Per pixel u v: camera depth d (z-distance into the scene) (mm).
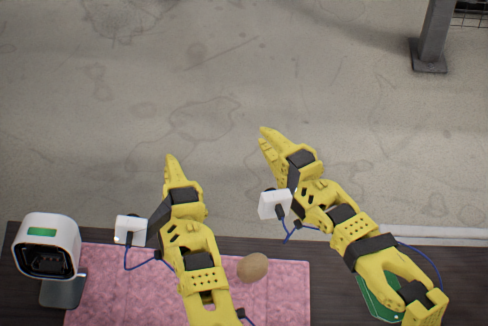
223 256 1499
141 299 1424
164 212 1159
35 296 1409
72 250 1309
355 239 1188
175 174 1219
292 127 2603
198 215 1199
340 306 1455
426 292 1146
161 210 1160
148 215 2337
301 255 1519
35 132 2493
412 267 1172
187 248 1172
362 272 1175
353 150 2563
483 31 2978
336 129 2614
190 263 1138
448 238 1615
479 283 1509
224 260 1493
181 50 2780
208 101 2643
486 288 1503
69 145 2474
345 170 2509
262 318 1421
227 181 2443
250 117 2615
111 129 2530
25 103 2564
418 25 2968
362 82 2758
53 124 2521
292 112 2644
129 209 2344
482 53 2902
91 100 2599
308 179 1255
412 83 2775
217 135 2554
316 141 2574
